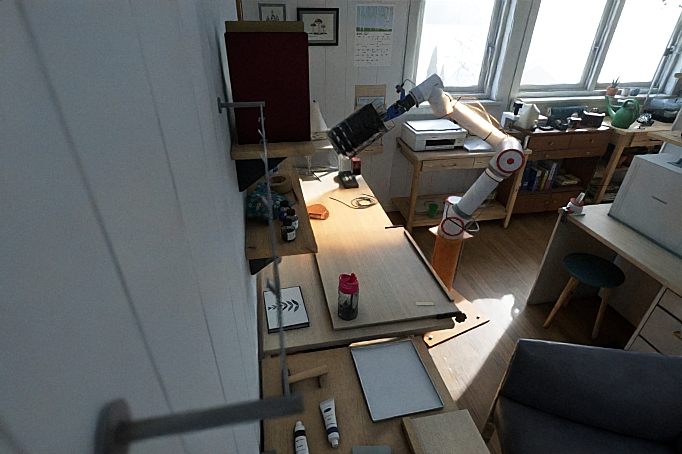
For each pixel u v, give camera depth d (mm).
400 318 1339
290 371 1184
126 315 208
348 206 2115
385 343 1271
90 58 193
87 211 175
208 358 422
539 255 3007
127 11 256
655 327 1658
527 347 1290
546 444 1237
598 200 3416
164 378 263
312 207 2025
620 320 2391
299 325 1311
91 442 160
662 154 1891
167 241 302
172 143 348
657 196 1785
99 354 174
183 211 366
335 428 998
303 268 1614
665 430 1208
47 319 137
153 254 264
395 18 2747
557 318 2400
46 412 132
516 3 2852
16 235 125
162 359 263
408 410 1070
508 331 2299
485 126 1780
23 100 135
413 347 1267
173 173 341
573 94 3432
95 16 204
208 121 591
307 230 1158
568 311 2457
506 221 3335
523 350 1296
